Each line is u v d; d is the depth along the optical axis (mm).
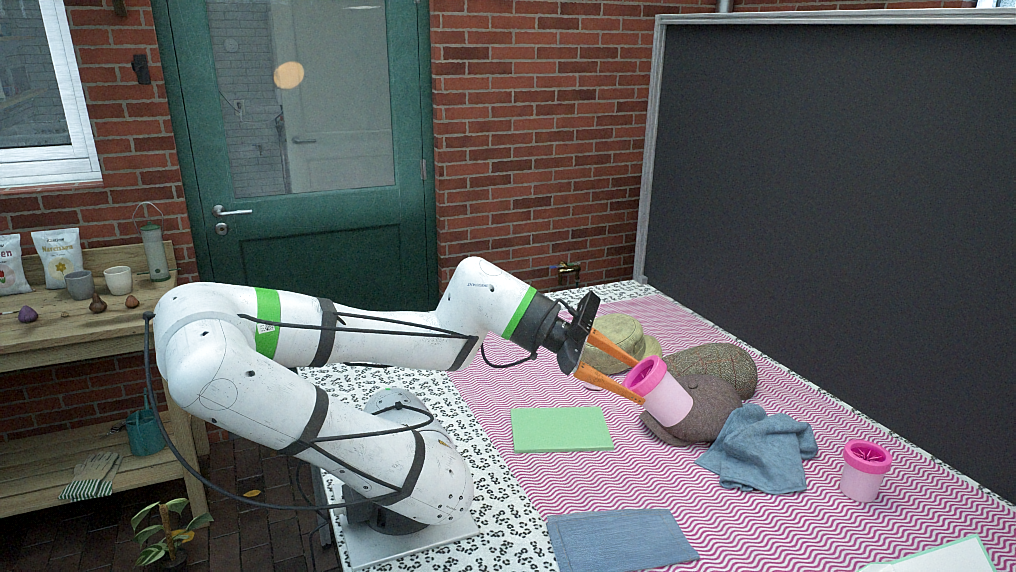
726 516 1262
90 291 2215
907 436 1504
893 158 1441
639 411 1610
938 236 1370
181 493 2559
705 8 3115
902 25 1378
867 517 1261
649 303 2252
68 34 2257
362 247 2908
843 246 1598
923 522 1249
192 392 748
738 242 1943
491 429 1531
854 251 1570
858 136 1516
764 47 1743
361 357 1065
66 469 2325
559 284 3232
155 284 2354
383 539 1182
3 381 2434
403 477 935
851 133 1532
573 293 2333
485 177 2956
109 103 2264
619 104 3108
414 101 2762
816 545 1191
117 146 2320
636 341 1766
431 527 1212
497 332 1105
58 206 2310
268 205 2666
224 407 773
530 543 1192
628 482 1356
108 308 2148
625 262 3462
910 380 1477
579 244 3299
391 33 2626
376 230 2907
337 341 1019
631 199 3333
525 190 3063
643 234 2384
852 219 1563
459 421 1562
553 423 1539
